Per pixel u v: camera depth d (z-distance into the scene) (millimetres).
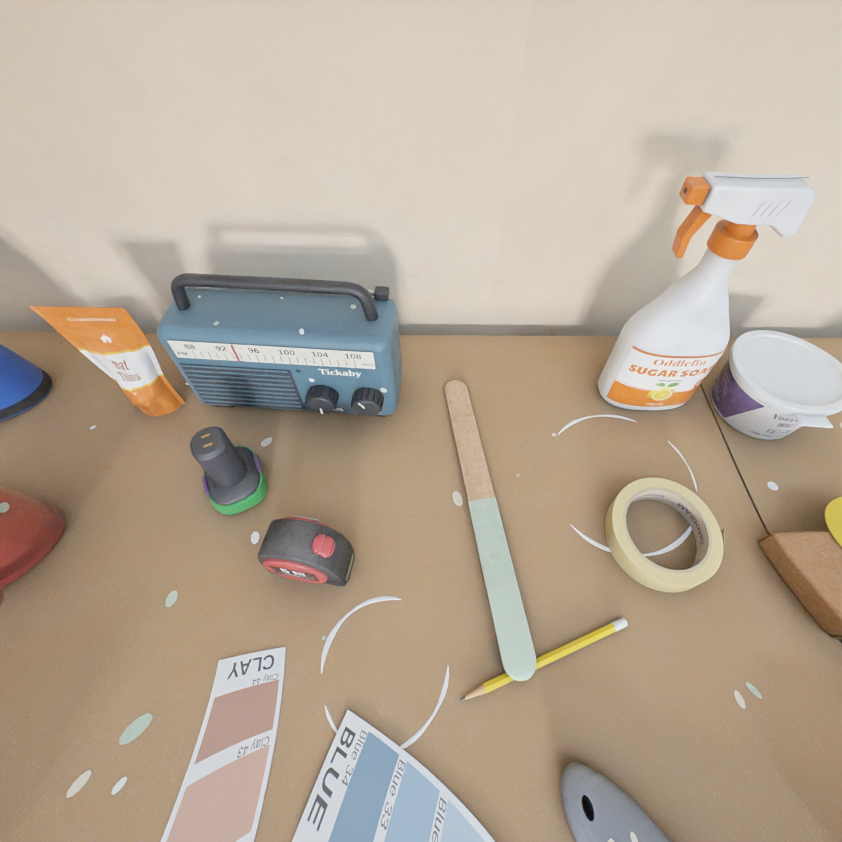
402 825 312
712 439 500
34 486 450
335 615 382
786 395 454
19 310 584
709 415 521
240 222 487
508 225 495
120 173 442
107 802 330
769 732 353
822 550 403
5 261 527
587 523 438
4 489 384
